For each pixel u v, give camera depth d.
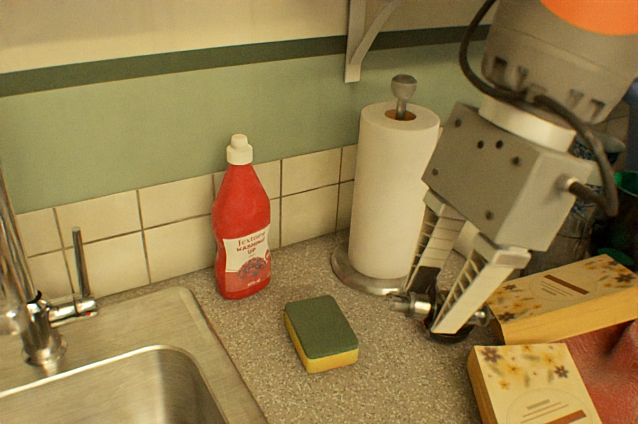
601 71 0.318
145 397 0.663
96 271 0.687
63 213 0.627
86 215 0.644
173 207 0.701
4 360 0.601
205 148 0.686
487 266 0.378
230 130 0.692
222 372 0.609
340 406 0.579
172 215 0.706
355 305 0.723
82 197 0.632
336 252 0.805
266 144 0.730
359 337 0.672
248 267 0.701
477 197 0.377
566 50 0.316
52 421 0.607
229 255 0.683
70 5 0.528
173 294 0.720
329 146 0.786
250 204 0.660
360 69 0.749
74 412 0.618
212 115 0.669
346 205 0.858
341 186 0.833
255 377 0.609
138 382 0.648
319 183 0.808
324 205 0.834
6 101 0.539
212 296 0.725
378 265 0.743
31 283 0.564
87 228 0.652
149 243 0.708
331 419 0.564
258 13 0.636
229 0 0.610
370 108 0.696
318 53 0.703
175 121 0.648
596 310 0.591
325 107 0.750
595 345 0.660
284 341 0.660
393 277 0.754
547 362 0.565
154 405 0.675
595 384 0.591
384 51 0.755
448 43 0.807
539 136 0.352
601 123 1.132
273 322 0.688
